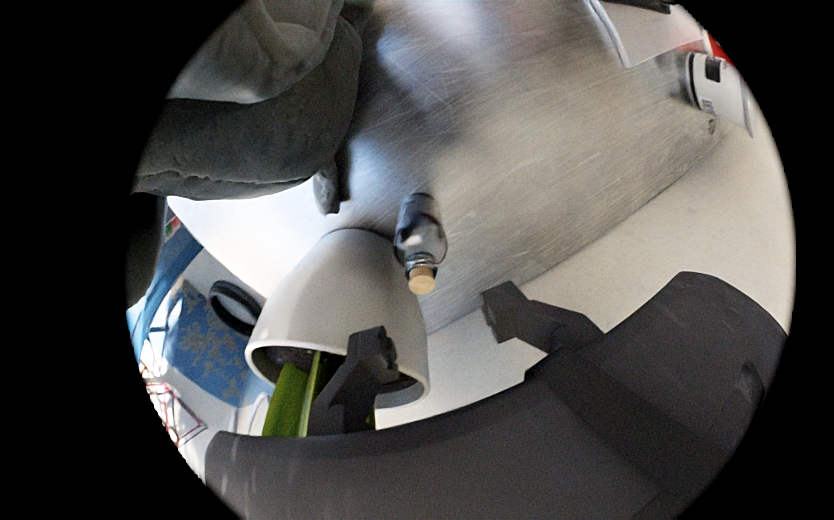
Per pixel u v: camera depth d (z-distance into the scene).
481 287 0.277
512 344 0.253
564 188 0.203
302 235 0.184
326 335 0.091
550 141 0.169
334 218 0.182
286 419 0.092
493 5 0.085
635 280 0.202
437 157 0.166
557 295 0.259
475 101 0.140
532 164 0.182
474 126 0.154
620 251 0.236
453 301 0.286
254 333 0.086
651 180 0.209
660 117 0.149
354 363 0.062
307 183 0.154
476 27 0.099
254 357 0.098
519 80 0.131
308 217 0.174
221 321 1.194
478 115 0.148
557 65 0.122
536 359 0.223
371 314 0.116
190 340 0.773
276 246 0.184
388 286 0.143
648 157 0.186
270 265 0.196
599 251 0.257
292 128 0.064
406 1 0.076
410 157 0.162
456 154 0.167
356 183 0.166
